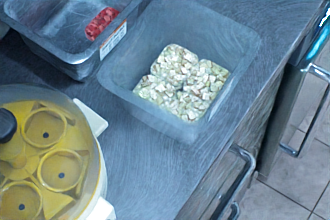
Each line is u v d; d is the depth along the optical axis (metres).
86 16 0.928
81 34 0.912
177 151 0.818
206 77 0.840
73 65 0.815
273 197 1.727
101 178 0.728
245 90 0.861
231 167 1.059
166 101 0.833
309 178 1.753
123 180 0.799
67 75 0.879
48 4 0.897
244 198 1.728
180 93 0.829
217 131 0.831
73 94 0.863
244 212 1.708
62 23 0.923
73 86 0.870
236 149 0.913
